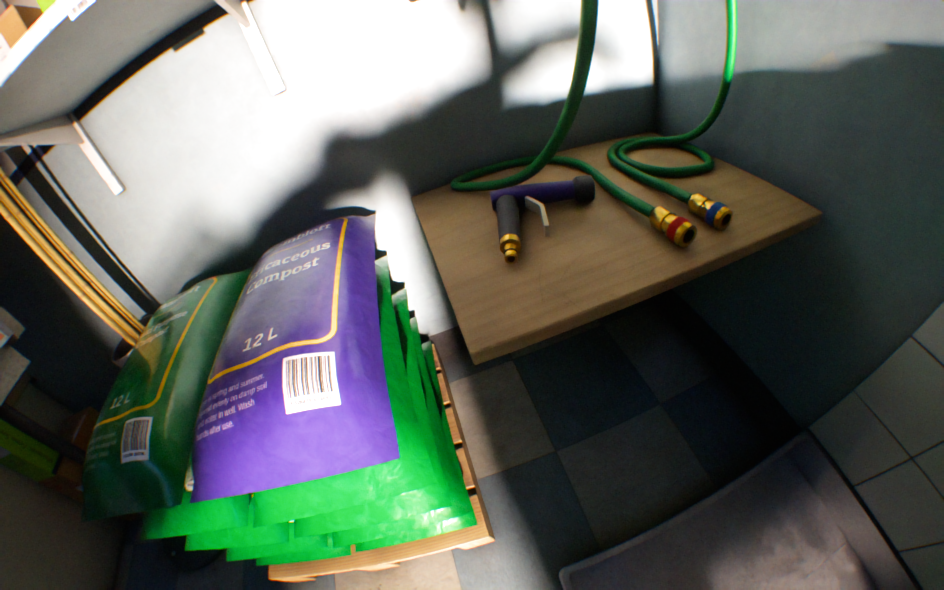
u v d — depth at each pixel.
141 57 0.310
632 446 0.656
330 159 0.535
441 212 0.539
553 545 0.563
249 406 0.260
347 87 0.457
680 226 0.319
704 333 0.712
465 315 0.351
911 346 0.215
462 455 0.662
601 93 0.544
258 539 0.389
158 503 0.253
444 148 0.573
